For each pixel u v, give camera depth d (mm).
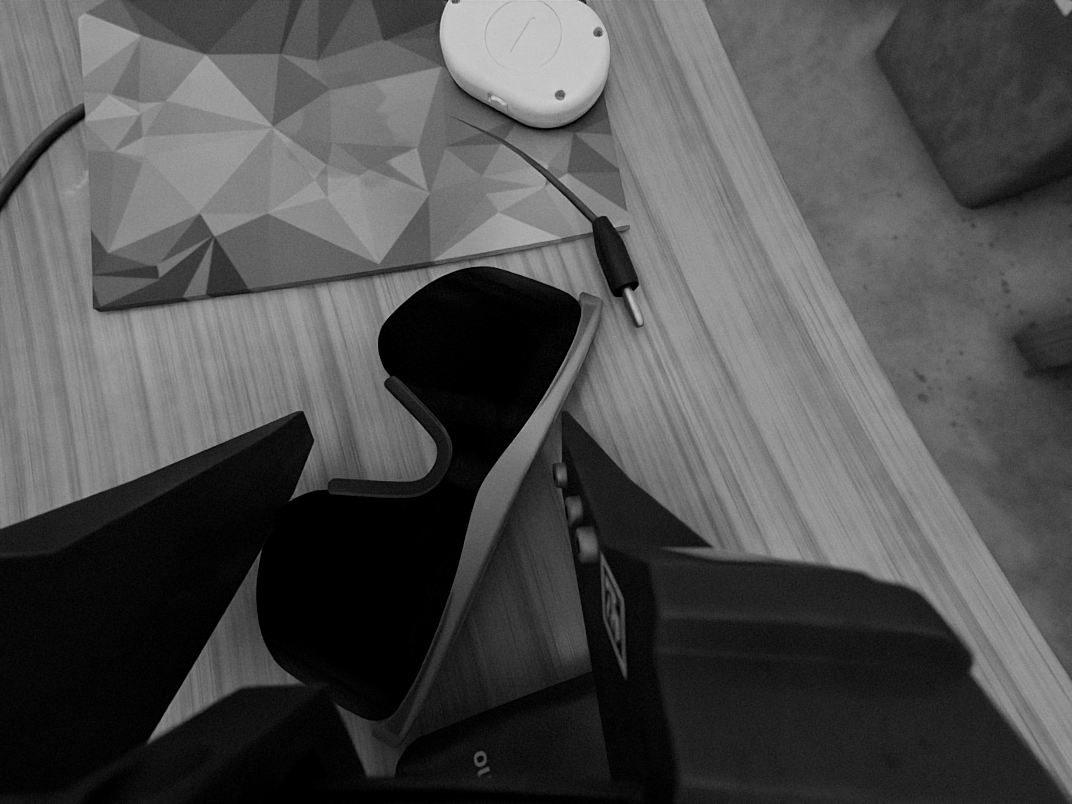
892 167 1090
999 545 924
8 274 169
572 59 158
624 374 151
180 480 93
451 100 172
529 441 110
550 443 148
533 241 160
